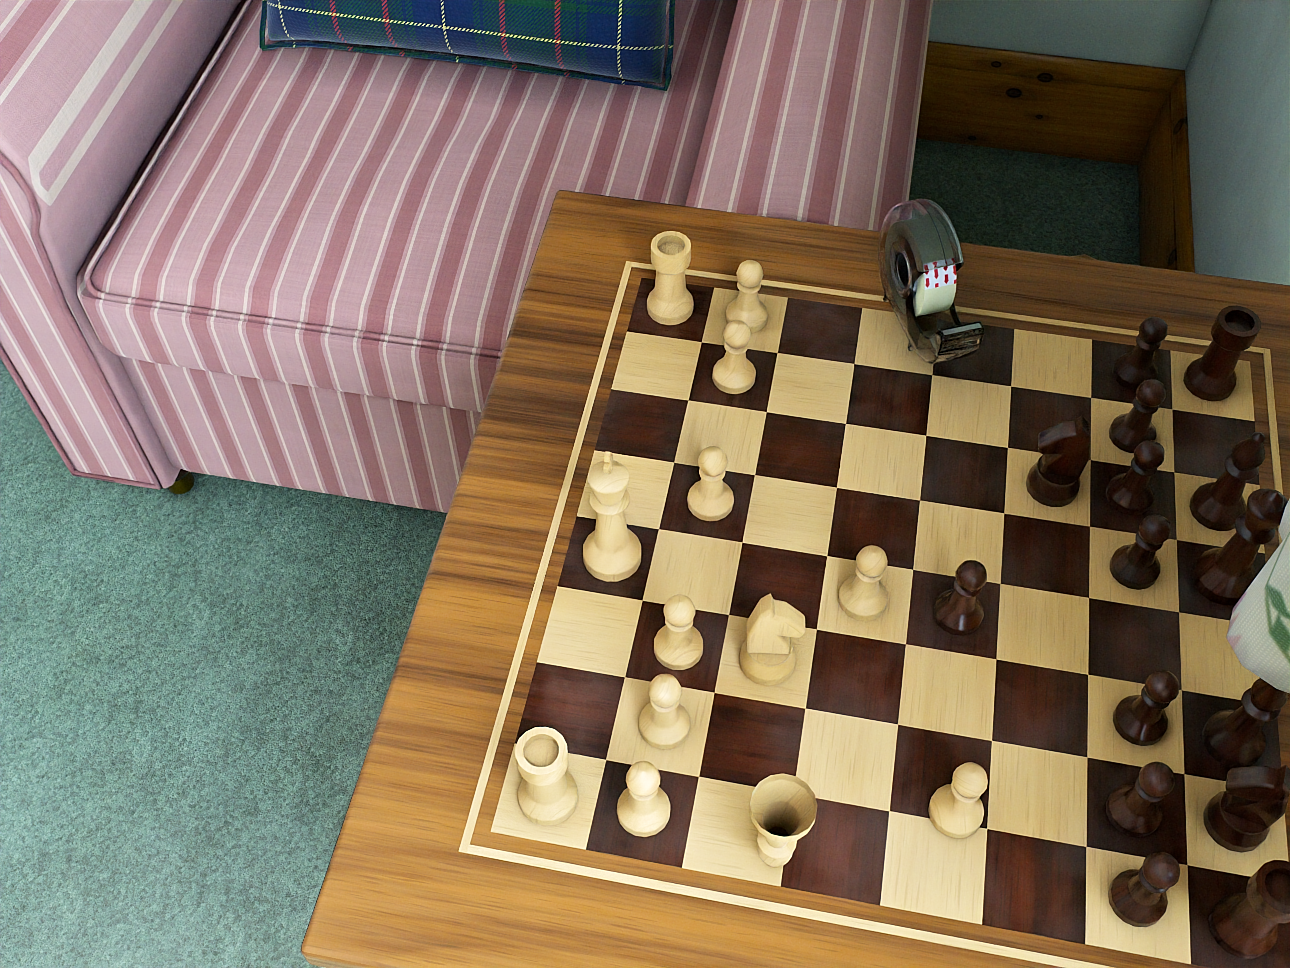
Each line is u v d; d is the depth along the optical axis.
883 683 0.679
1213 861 0.625
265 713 1.400
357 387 1.177
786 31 1.080
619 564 0.707
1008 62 1.788
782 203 0.960
